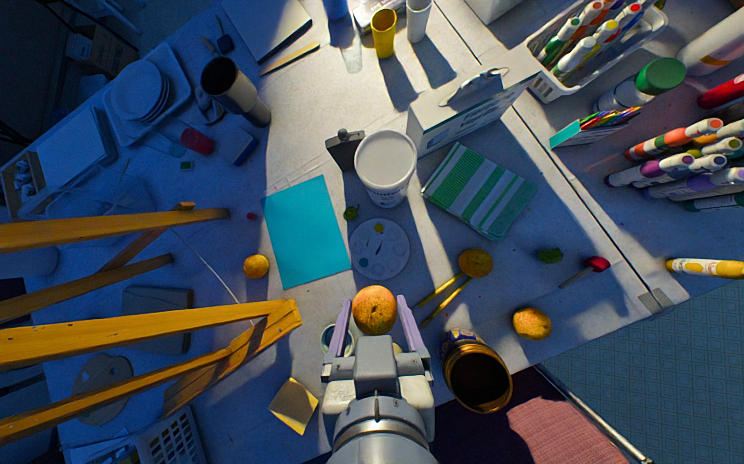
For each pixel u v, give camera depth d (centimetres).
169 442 43.0
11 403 125.8
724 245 34.7
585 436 31.7
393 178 27.0
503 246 40.6
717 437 85.8
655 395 90.4
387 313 23.3
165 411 40.9
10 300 29.5
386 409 9.9
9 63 133.7
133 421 52.4
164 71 59.6
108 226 27.1
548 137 40.8
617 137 38.7
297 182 49.7
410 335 17.7
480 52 44.5
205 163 55.0
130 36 166.8
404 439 8.8
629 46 37.4
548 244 39.3
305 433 44.6
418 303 42.6
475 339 37.1
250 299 49.4
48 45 147.9
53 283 61.2
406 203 44.7
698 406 87.6
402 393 11.6
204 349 50.5
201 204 54.1
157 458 41.8
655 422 89.7
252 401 47.2
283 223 49.4
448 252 42.4
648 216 36.9
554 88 36.4
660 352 91.3
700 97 36.5
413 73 46.8
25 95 140.1
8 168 65.9
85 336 18.7
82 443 54.6
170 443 44.5
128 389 26.3
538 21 42.9
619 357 93.7
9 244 19.2
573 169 39.6
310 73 51.6
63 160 61.1
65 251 61.4
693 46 35.6
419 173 44.7
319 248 47.2
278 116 52.2
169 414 39.3
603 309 36.9
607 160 38.7
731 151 28.0
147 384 28.1
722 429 85.7
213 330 50.4
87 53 148.1
